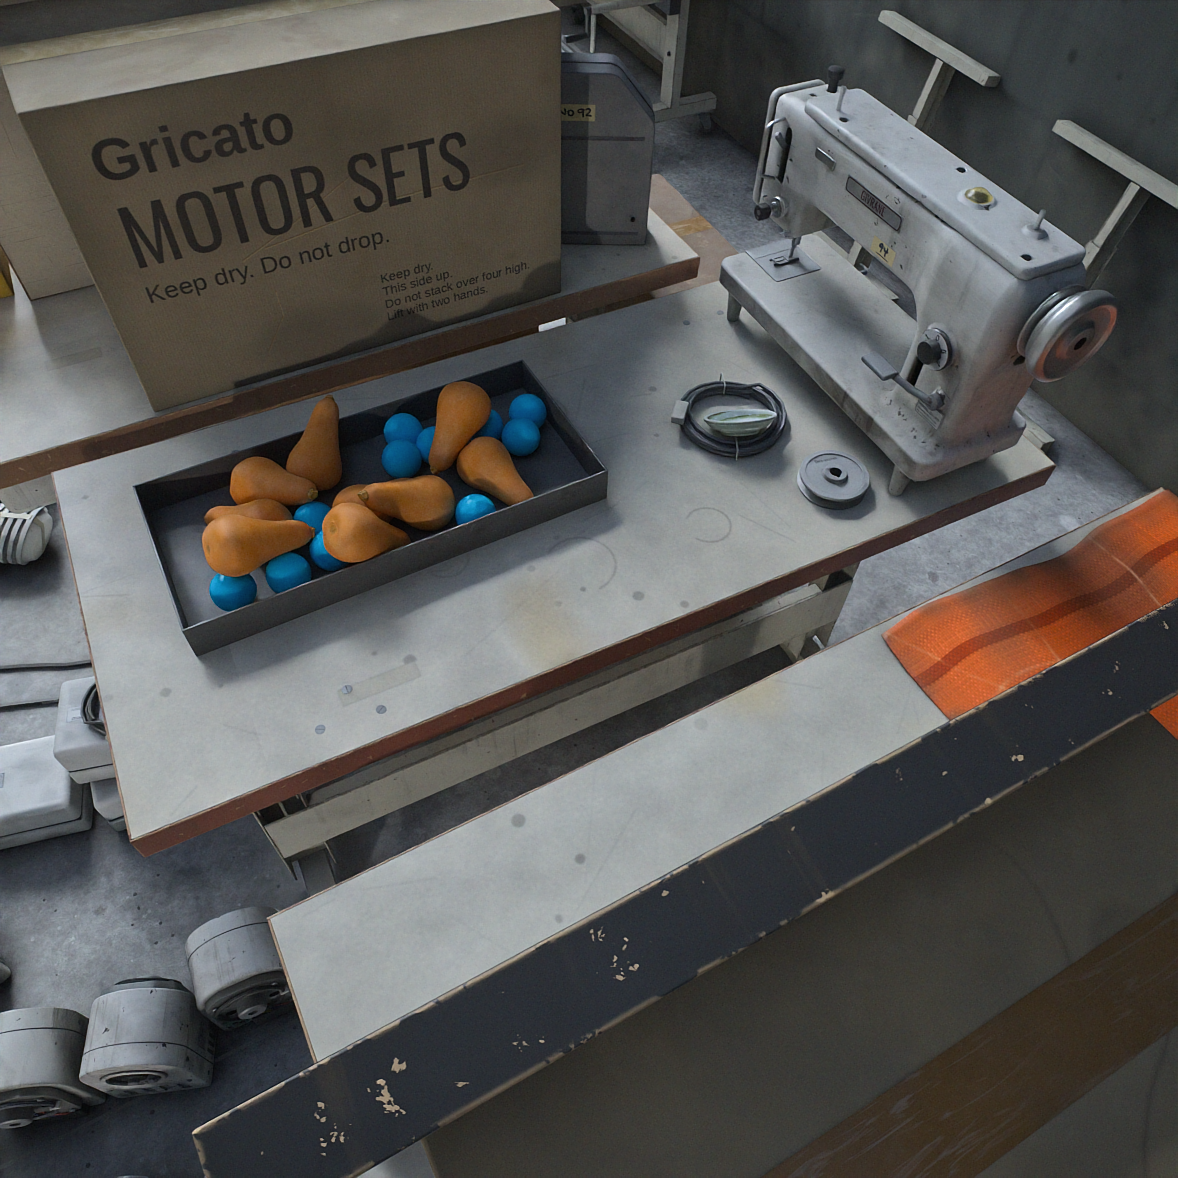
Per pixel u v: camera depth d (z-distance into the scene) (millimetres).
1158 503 1197
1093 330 949
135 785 926
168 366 1213
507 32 1112
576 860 892
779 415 1266
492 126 1189
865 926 504
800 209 1226
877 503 1188
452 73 1115
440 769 1461
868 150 1072
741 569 1116
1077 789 557
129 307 1132
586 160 1408
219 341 1222
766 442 1227
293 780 943
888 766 412
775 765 959
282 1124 323
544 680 1030
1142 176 2000
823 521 1167
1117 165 2040
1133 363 2230
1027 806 549
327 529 1018
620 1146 438
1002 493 1227
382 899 864
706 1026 471
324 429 1138
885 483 1210
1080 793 555
